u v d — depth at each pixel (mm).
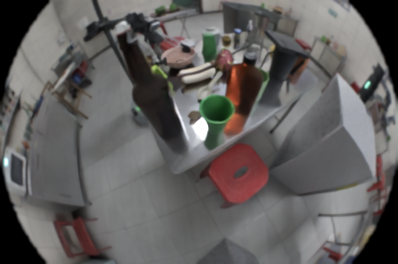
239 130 402
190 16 2888
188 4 3319
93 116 1464
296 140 761
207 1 2542
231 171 642
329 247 462
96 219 877
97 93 1671
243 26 930
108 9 1520
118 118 1393
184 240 841
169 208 970
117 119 1389
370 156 177
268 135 1176
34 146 408
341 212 643
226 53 462
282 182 952
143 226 898
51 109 754
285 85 475
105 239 797
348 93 328
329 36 965
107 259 669
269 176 1017
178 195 1016
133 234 857
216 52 578
